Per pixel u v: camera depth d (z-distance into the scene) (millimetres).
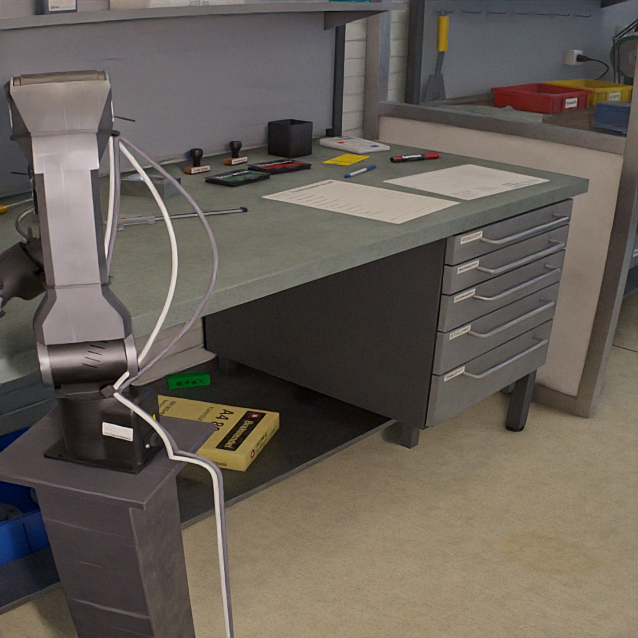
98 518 845
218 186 1843
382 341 1895
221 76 2022
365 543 1900
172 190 1763
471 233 1708
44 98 710
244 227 1566
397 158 2086
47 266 745
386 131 2497
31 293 1021
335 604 1700
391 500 2062
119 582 893
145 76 1868
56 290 752
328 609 1685
